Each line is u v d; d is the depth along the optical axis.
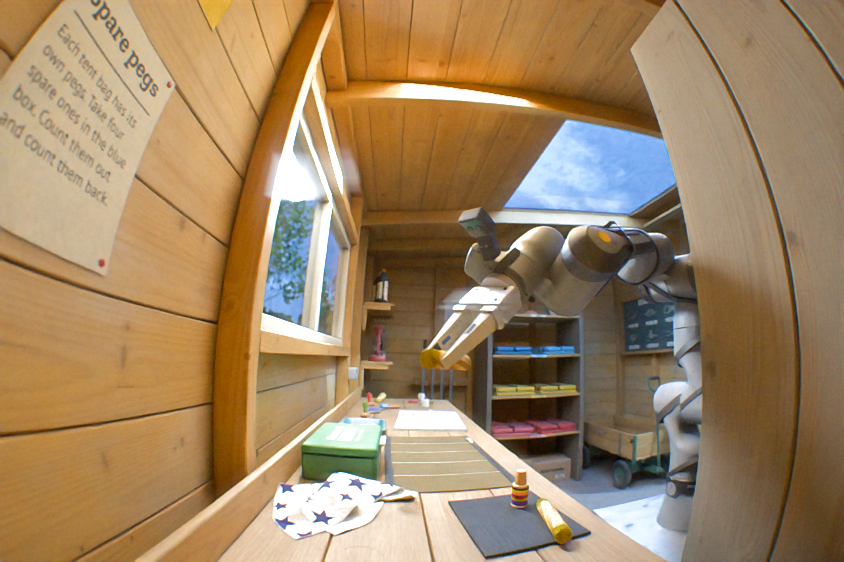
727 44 0.288
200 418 0.428
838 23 0.101
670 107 0.443
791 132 0.225
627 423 3.028
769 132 0.260
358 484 0.562
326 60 0.920
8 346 0.103
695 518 0.325
